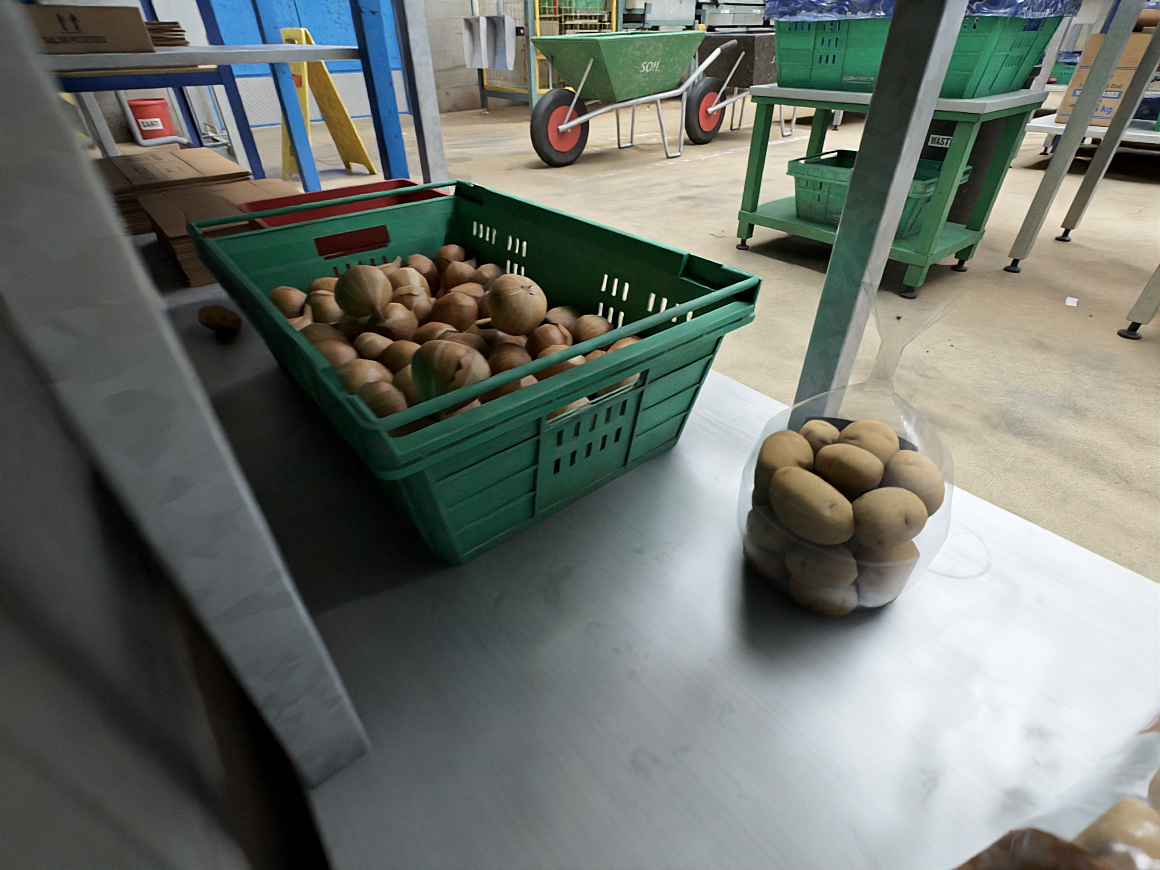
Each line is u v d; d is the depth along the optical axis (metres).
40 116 0.155
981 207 1.562
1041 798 0.351
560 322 0.702
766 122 1.628
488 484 0.463
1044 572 0.496
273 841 0.456
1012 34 1.203
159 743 0.308
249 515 0.247
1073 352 1.249
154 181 1.583
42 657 0.225
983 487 0.887
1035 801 0.350
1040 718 0.392
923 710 0.397
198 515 0.233
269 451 0.649
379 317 0.661
